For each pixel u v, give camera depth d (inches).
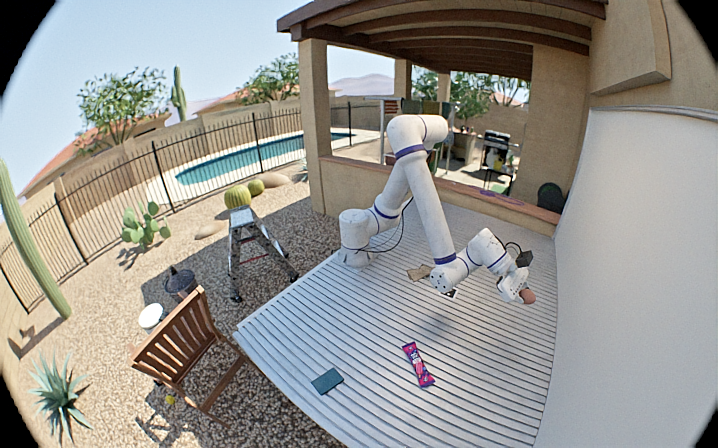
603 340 16.70
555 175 88.69
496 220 68.89
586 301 25.72
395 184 41.81
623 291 16.16
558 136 79.41
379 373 30.91
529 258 26.30
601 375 13.69
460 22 72.24
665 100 9.97
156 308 52.05
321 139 112.80
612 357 13.34
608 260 22.37
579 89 61.28
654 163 12.19
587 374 16.56
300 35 77.70
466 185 80.37
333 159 109.81
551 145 83.78
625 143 19.99
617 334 14.30
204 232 115.38
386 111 112.45
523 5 39.37
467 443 20.54
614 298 17.78
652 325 8.87
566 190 83.85
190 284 73.71
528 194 102.57
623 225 19.74
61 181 123.01
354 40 100.86
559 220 56.17
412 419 24.56
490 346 33.19
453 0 51.14
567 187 82.89
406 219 69.26
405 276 48.76
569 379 20.09
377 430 23.79
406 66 144.00
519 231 63.24
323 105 104.71
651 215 12.92
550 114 77.13
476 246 30.93
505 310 39.28
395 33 97.34
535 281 45.05
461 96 268.00
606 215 26.13
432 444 21.20
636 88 18.71
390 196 44.38
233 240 68.46
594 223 30.92
